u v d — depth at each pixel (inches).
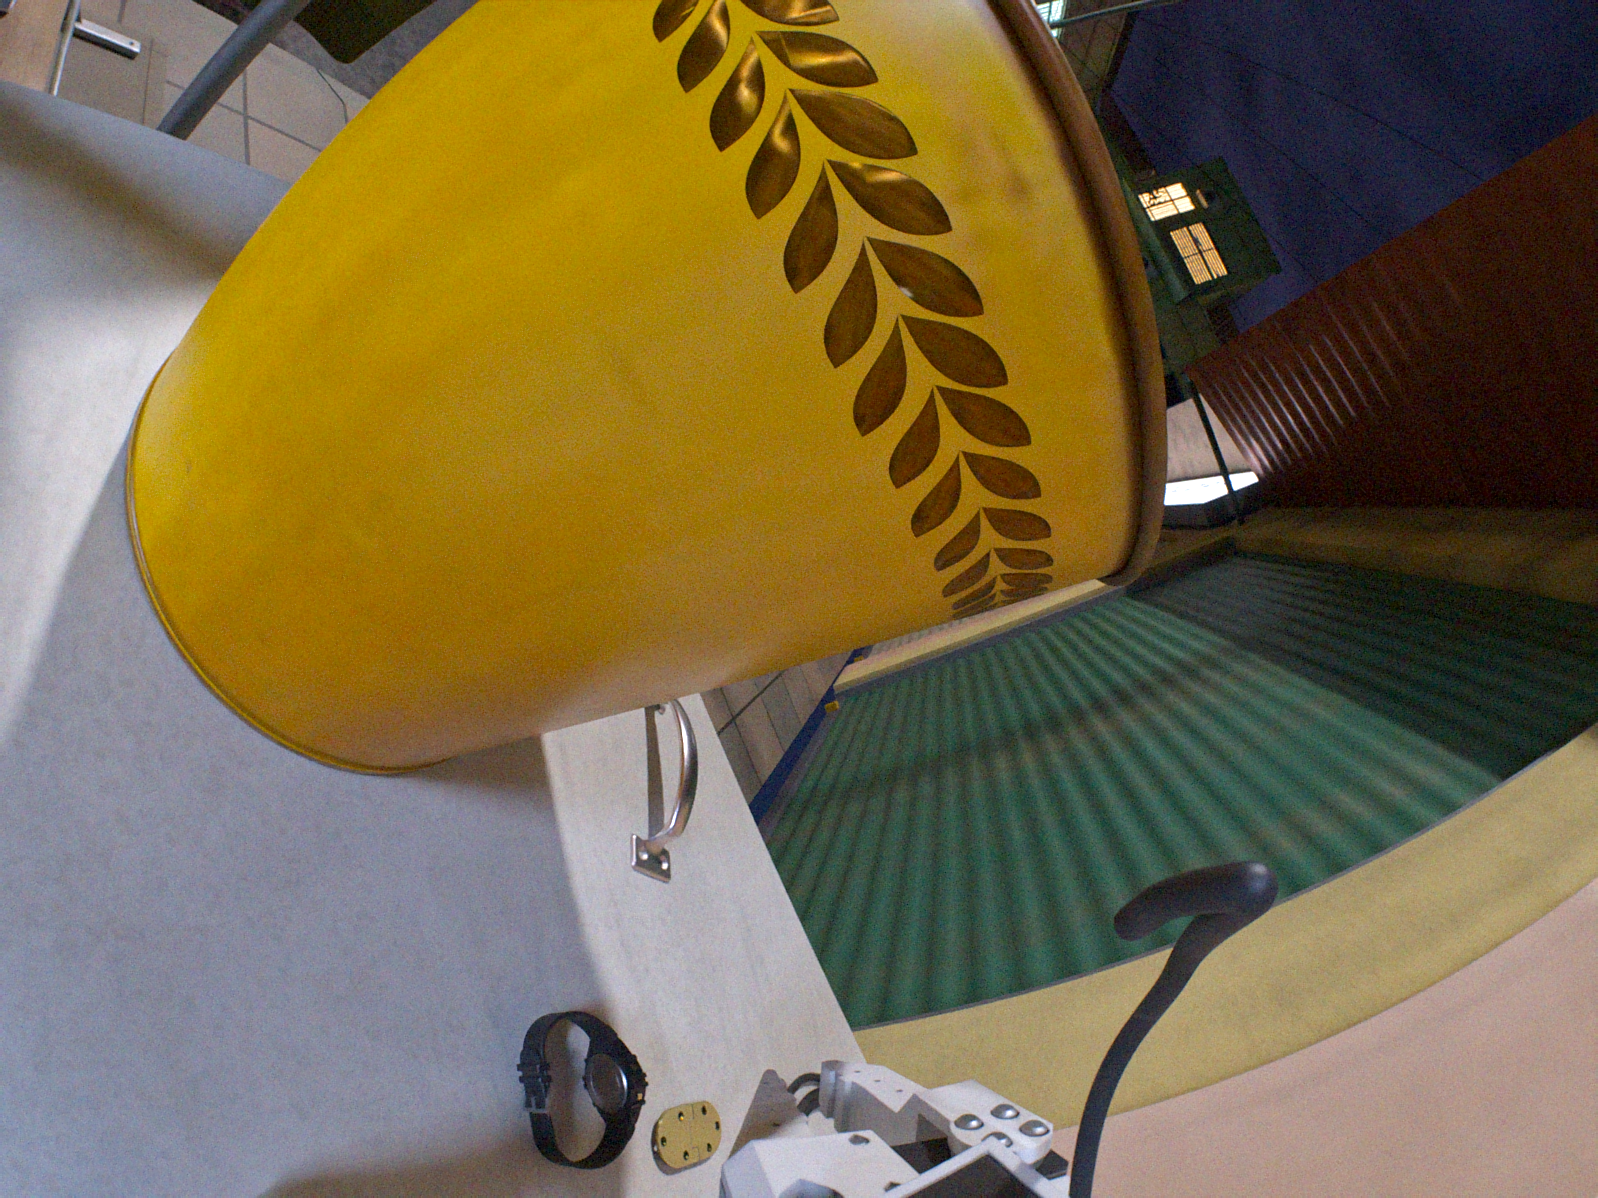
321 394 5.25
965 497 5.49
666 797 19.22
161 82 29.86
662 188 4.09
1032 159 3.62
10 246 4.86
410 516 5.68
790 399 4.82
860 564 6.14
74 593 5.85
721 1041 16.39
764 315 4.45
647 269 4.37
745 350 4.61
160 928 5.64
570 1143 10.18
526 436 5.14
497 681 7.40
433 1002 9.23
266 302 5.30
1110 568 7.22
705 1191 12.67
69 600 5.76
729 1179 4.03
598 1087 10.98
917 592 6.74
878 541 5.88
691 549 5.85
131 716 6.30
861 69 3.53
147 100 28.73
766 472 5.26
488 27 4.26
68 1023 3.92
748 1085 16.53
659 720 20.60
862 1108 5.96
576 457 5.22
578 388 4.88
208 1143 4.73
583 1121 10.77
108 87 24.79
